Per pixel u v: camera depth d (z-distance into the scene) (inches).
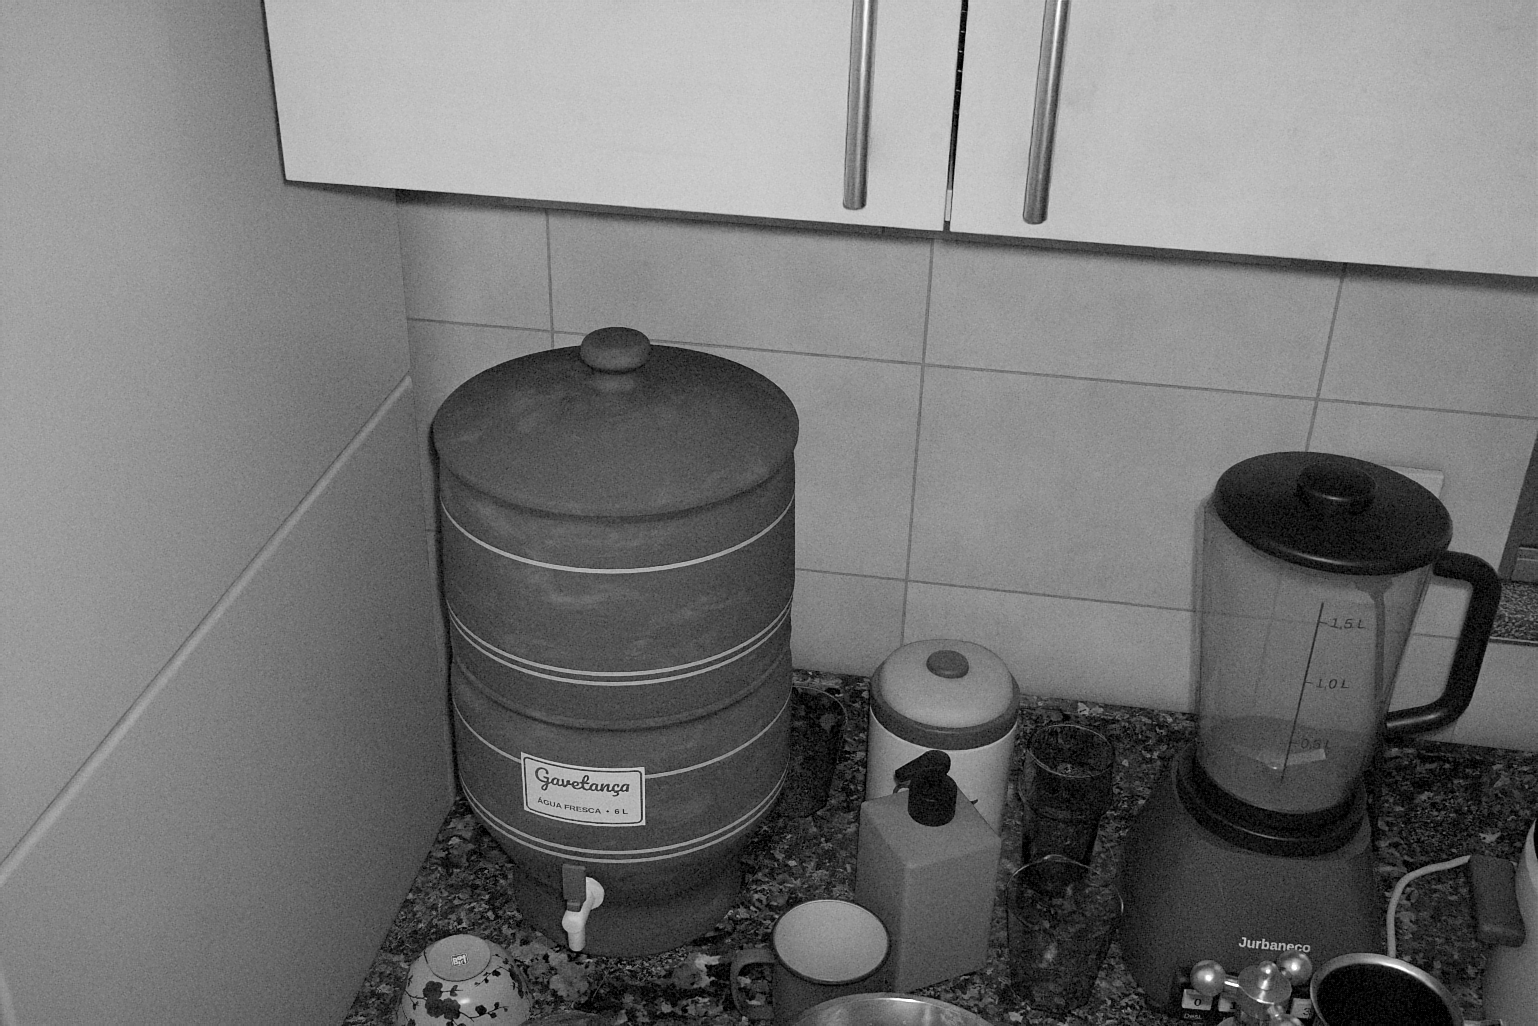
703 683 43.80
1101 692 56.52
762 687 46.08
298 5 35.74
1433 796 55.35
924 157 35.14
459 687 46.53
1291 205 34.38
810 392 52.80
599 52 35.18
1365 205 34.13
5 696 32.40
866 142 33.48
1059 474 52.78
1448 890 52.94
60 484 33.58
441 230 52.15
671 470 41.36
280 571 44.64
